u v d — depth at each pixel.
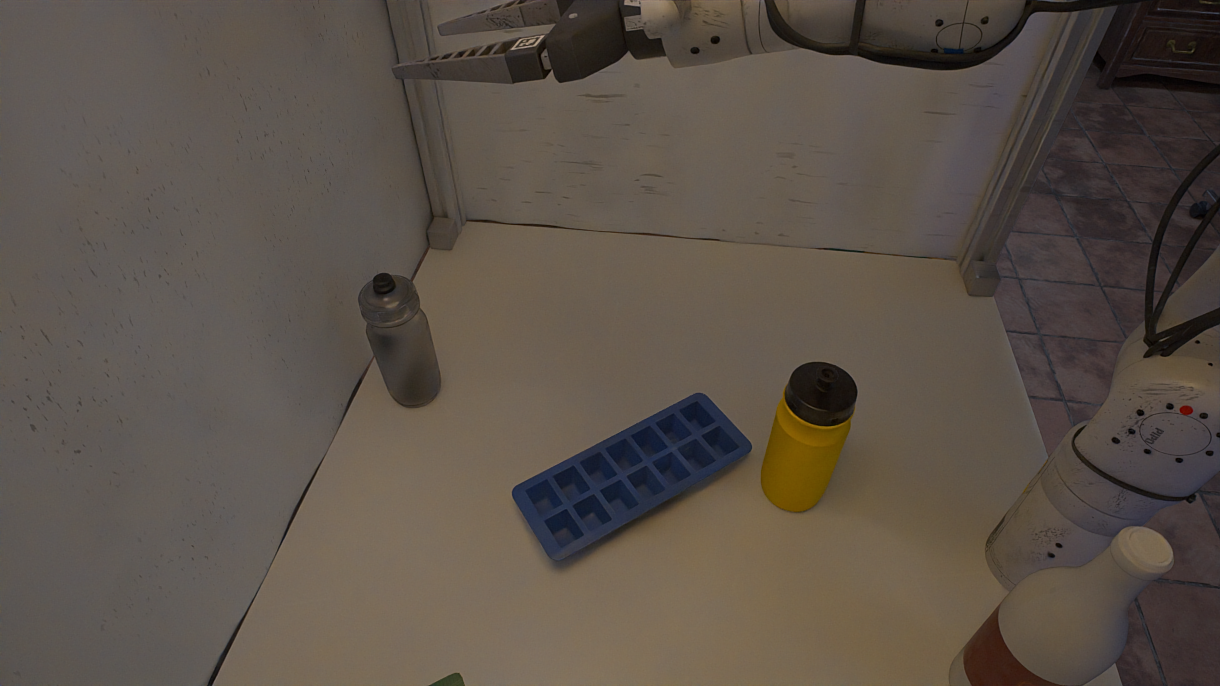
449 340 0.997
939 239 1.075
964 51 0.397
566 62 0.441
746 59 0.928
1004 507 0.791
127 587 0.562
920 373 0.934
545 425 0.889
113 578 0.547
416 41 0.934
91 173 0.490
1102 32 0.791
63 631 0.500
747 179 1.051
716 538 0.775
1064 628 0.506
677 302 1.041
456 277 1.092
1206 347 0.512
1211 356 0.505
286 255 0.747
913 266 1.086
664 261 1.107
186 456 0.614
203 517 0.644
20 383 0.450
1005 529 0.711
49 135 0.454
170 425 0.590
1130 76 3.140
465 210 1.181
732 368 0.948
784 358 0.959
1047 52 0.847
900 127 0.961
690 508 0.802
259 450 0.731
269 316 0.720
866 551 0.759
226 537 0.681
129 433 0.545
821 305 1.030
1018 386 0.914
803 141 0.997
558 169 1.097
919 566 0.745
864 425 0.877
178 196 0.575
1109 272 2.204
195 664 0.656
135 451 0.553
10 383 0.443
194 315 0.612
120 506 0.546
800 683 0.667
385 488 0.829
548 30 0.943
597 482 0.827
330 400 0.868
